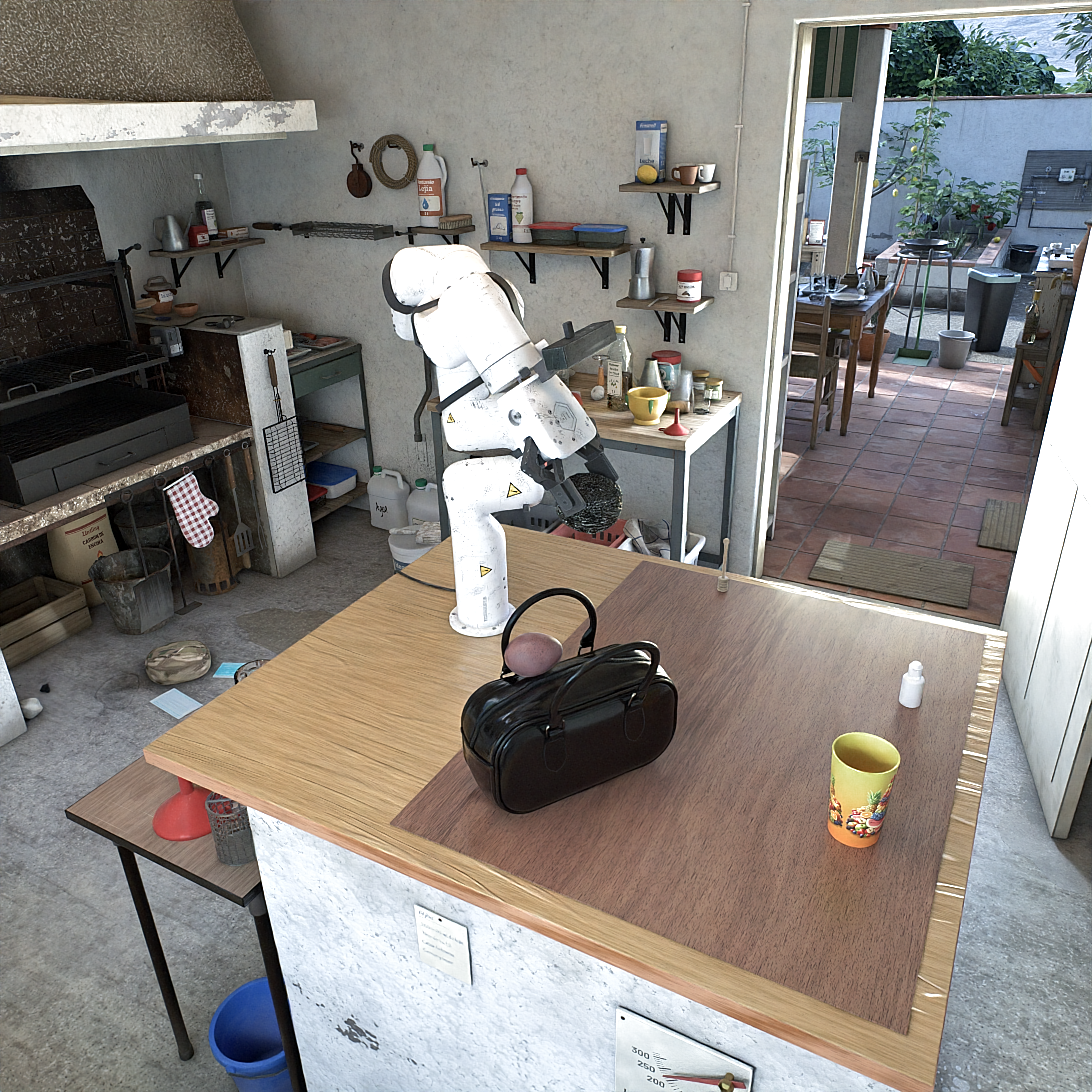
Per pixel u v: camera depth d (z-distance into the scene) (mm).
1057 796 2437
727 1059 1040
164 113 2659
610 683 1217
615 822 1199
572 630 1640
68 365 3283
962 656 1534
